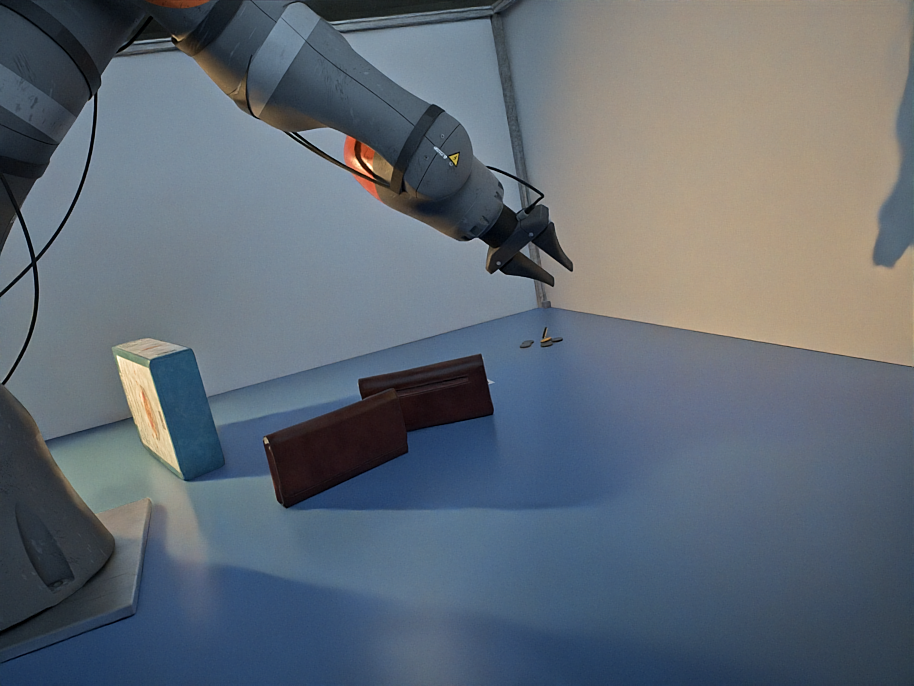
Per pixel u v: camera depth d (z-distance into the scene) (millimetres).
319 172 1557
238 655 564
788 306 1060
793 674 431
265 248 1537
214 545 776
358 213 1603
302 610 611
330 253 1592
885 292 905
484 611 557
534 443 889
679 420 871
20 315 1381
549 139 1583
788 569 535
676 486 701
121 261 1434
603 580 567
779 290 1069
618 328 1415
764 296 1100
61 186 1376
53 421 1430
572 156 1512
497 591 581
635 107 1274
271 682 522
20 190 708
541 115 1588
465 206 833
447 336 1676
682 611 510
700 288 1236
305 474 844
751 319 1139
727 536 595
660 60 1182
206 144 1462
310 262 1578
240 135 1485
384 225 1630
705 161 1144
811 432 764
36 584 676
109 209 1413
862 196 900
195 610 646
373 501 809
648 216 1320
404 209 830
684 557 577
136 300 1455
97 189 1400
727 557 565
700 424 845
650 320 1400
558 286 1723
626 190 1363
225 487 951
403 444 932
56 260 1391
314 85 730
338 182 1576
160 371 974
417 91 1614
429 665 506
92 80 711
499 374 1247
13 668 611
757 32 985
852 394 846
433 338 1685
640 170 1307
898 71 817
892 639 444
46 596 679
